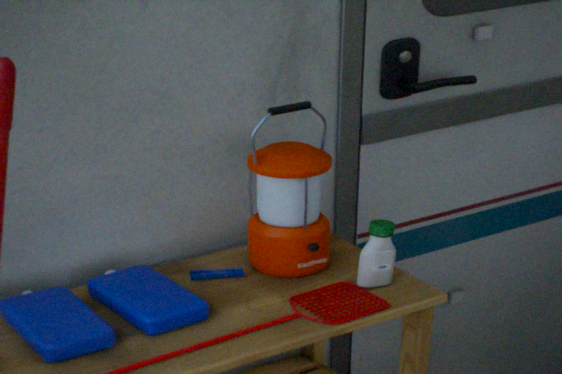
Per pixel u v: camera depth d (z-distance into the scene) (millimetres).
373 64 1751
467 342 2210
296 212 1611
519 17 1870
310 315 1556
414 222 1967
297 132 1740
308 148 1598
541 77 1967
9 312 1508
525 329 2292
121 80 1534
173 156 1638
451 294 2100
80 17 1458
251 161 1592
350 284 1640
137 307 1516
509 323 2254
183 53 1565
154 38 1530
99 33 1483
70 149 1542
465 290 2131
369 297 1600
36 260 1597
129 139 1585
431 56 1807
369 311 1563
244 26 1598
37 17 1427
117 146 1579
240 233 1774
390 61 1755
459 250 2068
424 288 1632
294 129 1734
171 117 1604
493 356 2277
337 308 1570
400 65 1769
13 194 1528
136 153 1602
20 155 1506
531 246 2175
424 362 1680
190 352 1464
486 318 2206
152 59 1544
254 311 1566
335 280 1654
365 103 1780
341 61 1714
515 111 1963
